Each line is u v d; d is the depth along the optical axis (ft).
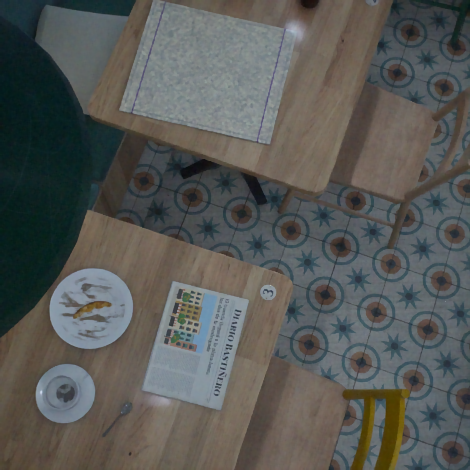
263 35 6.312
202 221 8.427
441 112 7.042
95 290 5.649
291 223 8.458
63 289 5.604
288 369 6.500
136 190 8.502
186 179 8.559
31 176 1.361
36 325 5.578
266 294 5.703
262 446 6.313
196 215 8.444
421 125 7.193
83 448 5.347
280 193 8.553
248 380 5.522
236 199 8.514
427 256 8.408
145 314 5.630
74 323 5.574
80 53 6.837
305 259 8.347
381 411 7.914
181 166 8.601
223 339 5.563
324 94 6.193
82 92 6.788
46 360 5.509
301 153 6.040
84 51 6.845
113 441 5.367
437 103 8.942
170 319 5.591
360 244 8.418
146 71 6.179
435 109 8.919
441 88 9.000
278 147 6.047
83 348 5.479
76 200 1.445
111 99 6.112
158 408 5.443
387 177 7.031
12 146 1.333
